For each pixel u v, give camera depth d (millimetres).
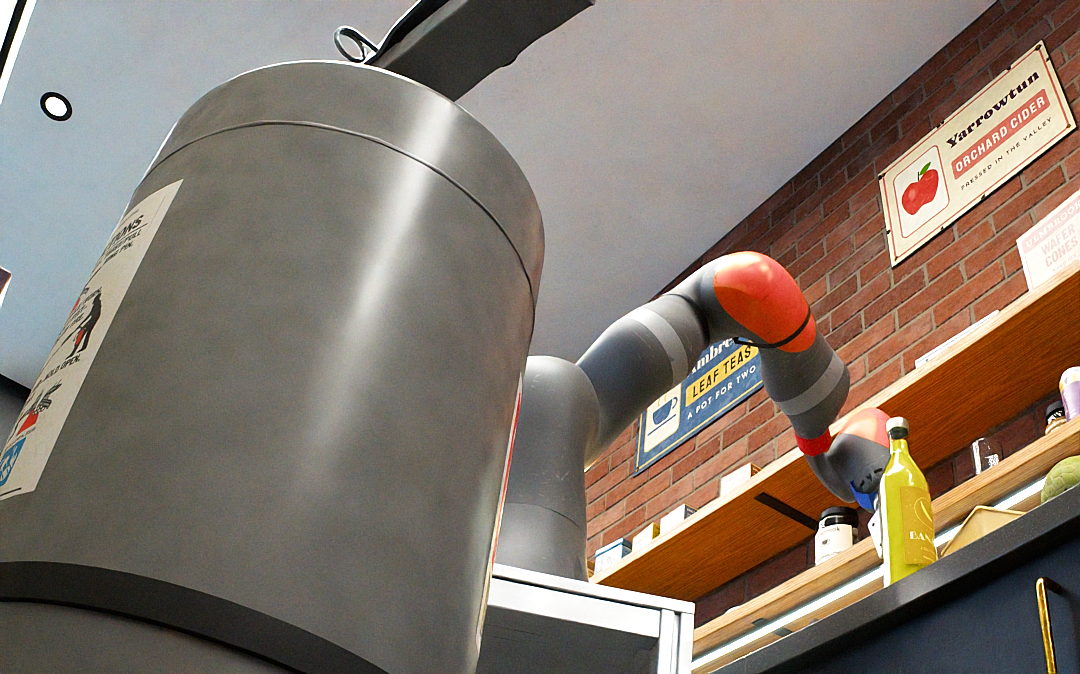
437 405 390
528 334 488
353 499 343
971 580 1214
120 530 307
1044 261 2023
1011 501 1846
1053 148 2440
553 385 1537
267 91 453
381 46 600
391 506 353
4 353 4674
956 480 2265
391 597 338
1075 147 2373
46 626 286
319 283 383
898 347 2641
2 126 3656
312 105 443
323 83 454
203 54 3358
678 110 3344
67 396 354
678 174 3533
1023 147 2532
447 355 404
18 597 292
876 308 2788
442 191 442
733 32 3111
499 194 474
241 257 383
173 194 419
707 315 1802
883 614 1292
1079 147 2365
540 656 1391
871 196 3042
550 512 1442
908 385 2151
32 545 308
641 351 1665
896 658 1273
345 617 321
